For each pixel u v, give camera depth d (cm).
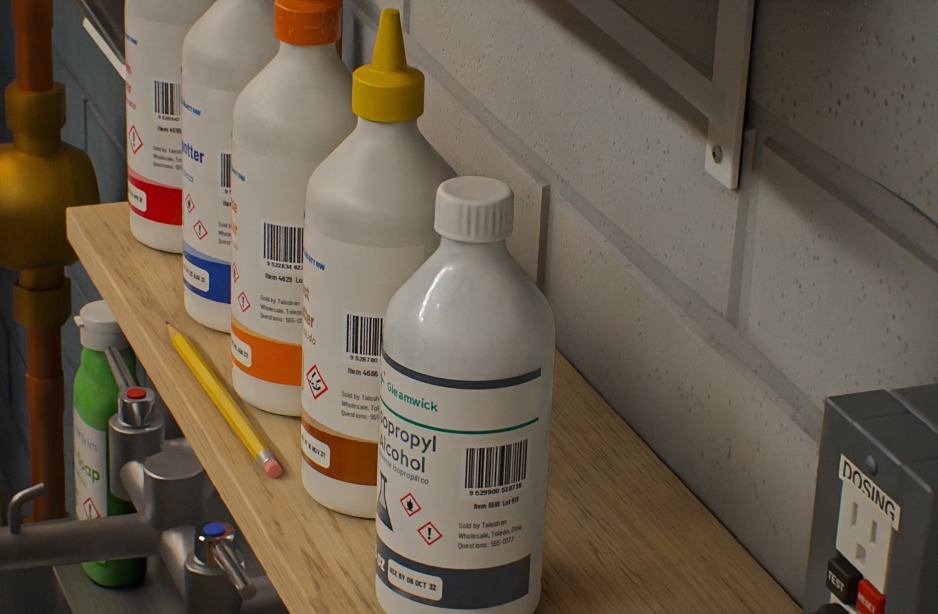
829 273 96.0
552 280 122.5
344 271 101.4
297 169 109.1
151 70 127.1
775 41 98.2
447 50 132.8
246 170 110.3
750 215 102.4
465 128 131.5
